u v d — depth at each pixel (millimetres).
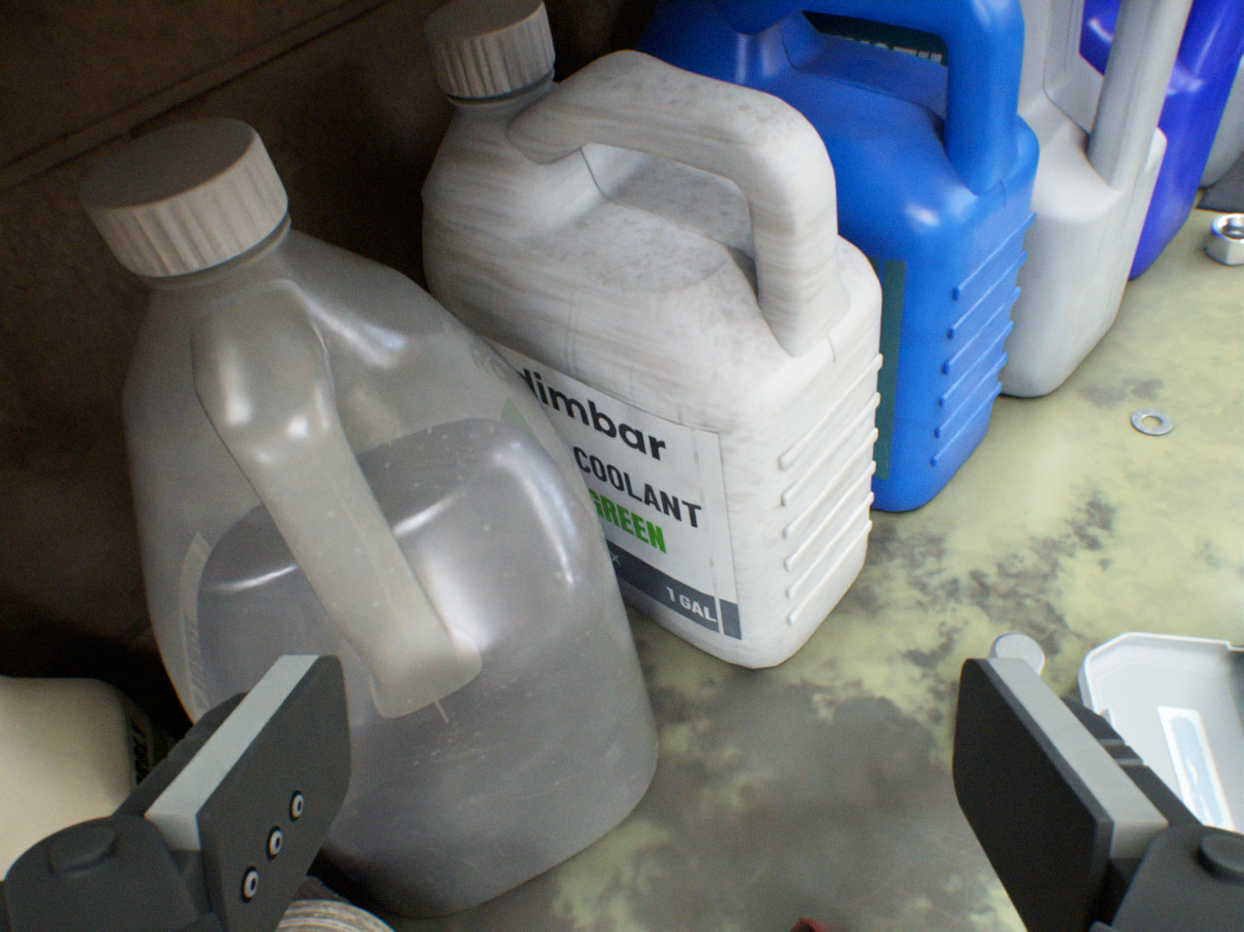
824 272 305
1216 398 510
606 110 302
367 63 393
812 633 439
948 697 412
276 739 102
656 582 424
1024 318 490
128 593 414
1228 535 448
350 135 401
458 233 367
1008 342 506
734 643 421
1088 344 533
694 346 311
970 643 429
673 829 390
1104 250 473
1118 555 450
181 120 347
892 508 482
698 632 432
